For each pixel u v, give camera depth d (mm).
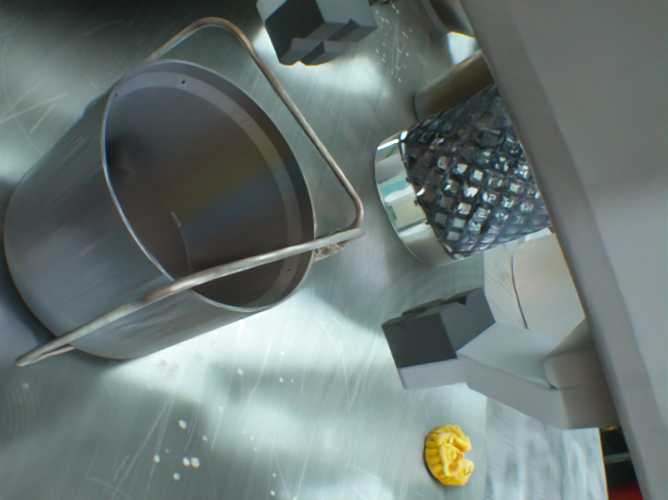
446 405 282
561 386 90
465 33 498
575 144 72
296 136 257
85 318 123
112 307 117
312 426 201
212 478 160
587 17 66
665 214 66
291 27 111
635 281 71
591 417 87
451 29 506
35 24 162
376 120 330
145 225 169
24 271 124
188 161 163
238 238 164
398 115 359
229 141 155
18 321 131
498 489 435
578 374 87
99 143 103
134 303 96
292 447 190
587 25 67
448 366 106
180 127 152
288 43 113
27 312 133
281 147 153
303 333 215
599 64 67
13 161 143
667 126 64
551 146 74
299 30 110
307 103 275
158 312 116
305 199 152
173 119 149
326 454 201
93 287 115
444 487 255
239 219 164
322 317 227
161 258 170
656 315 70
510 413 501
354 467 211
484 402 318
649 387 72
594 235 73
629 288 71
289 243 150
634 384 74
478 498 277
